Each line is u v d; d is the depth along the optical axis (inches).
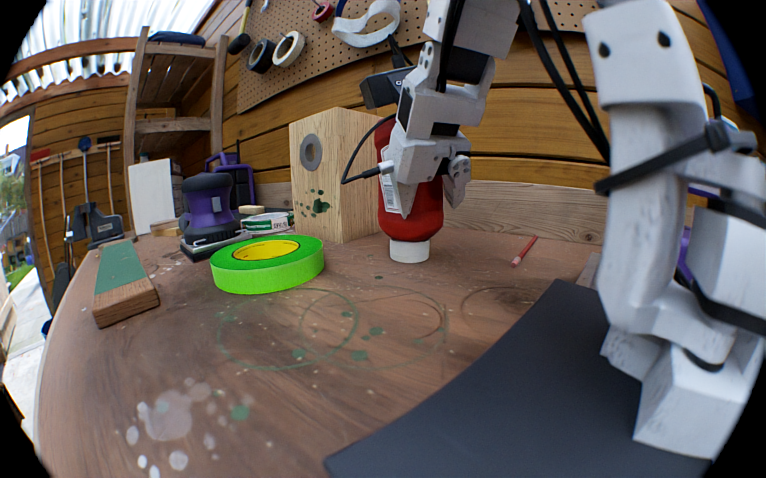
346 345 5.69
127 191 23.83
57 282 21.75
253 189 29.47
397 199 9.54
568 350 2.76
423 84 5.62
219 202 12.50
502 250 12.29
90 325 4.41
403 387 4.33
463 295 7.91
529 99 13.19
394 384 4.42
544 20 9.88
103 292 5.47
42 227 26.27
